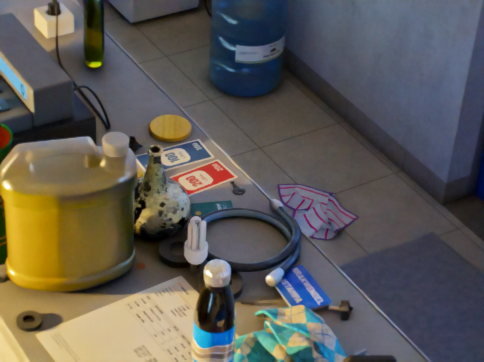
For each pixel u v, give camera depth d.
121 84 2.788
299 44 4.543
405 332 3.568
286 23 4.580
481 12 3.638
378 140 4.276
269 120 4.393
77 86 2.525
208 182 2.519
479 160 4.042
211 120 4.370
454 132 3.899
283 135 4.325
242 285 2.256
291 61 4.625
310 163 4.203
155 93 2.768
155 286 2.261
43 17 2.912
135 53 4.694
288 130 4.351
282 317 2.172
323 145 4.292
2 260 2.281
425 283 3.743
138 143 2.587
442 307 3.663
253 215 2.427
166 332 2.168
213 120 4.371
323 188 4.097
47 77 2.445
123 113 2.697
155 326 2.178
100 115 2.676
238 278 2.270
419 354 2.166
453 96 3.853
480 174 4.067
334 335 2.147
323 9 4.341
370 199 4.065
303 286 2.268
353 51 4.255
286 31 4.595
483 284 3.749
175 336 2.162
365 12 4.130
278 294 2.265
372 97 4.234
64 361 2.098
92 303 2.216
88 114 2.510
